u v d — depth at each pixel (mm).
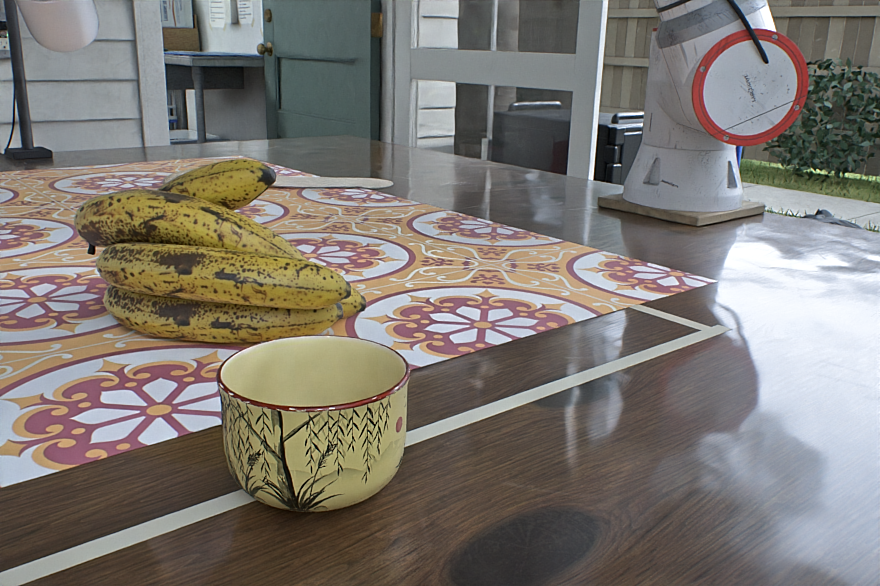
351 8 3198
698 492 384
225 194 552
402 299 656
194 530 343
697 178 980
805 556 338
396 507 365
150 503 362
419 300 654
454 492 378
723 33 809
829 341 591
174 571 317
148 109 2512
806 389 505
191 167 1279
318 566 322
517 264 770
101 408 450
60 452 402
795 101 823
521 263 774
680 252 837
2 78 2238
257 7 4159
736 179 1004
